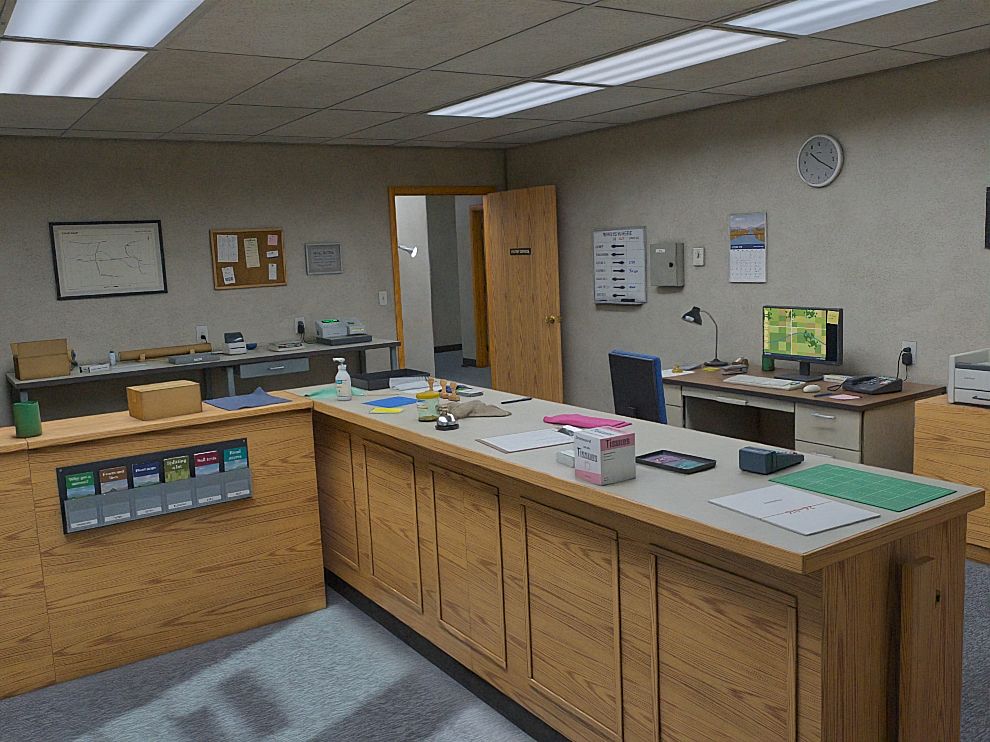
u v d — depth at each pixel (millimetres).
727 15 3417
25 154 5748
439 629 3280
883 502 2026
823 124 5132
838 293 5179
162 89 4383
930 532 2032
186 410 3605
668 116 6142
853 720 1926
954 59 4465
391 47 3703
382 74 4263
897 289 4867
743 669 2027
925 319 4752
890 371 4959
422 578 3349
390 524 3532
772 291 5574
